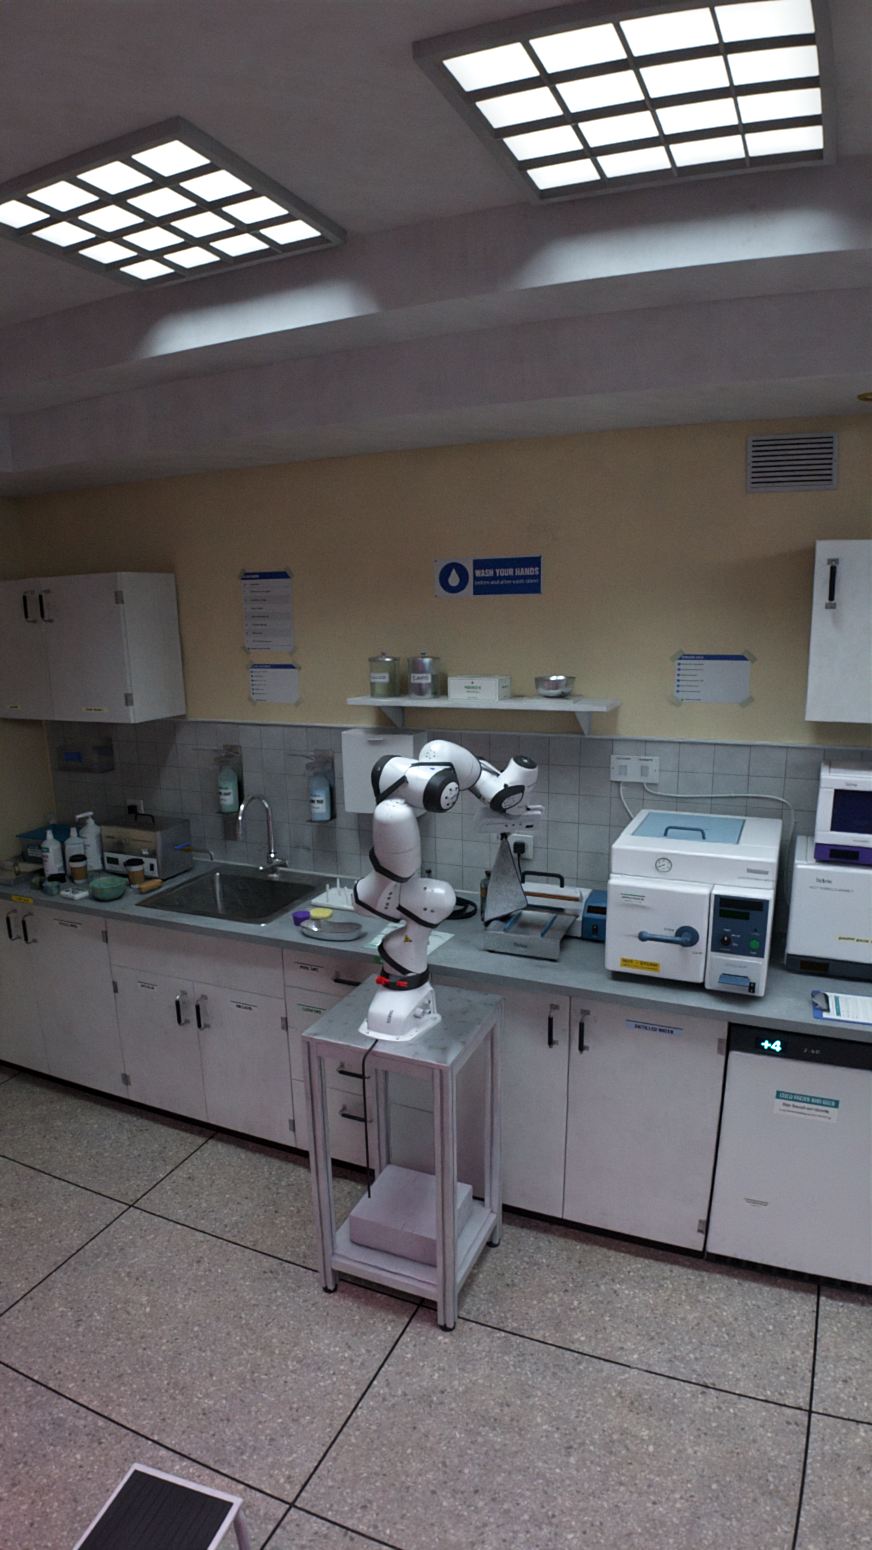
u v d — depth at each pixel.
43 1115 3.149
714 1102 2.167
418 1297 2.263
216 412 2.446
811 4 0.972
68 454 2.704
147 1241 2.486
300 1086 2.740
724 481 2.350
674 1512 1.602
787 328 1.805
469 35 1.133
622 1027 2.226
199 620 3.194
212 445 2.539
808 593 2.329
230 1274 2.354
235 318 2.092
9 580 3.131
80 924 2.993
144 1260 2.405
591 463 2.488
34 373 2.394
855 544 1.982
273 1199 2.682
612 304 1.894
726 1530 1.546
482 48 1.145
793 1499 1.600
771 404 2.088
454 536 2.712
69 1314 2.188
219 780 3.256
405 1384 1.976
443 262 1.851
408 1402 1.922
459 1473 1.728
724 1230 2.237
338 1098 2.686
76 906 2.937
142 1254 2.430
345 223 1.844
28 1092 3.306
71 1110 3.185
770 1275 2.277
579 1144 2.362
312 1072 2.106
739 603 2.411
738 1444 1.756
